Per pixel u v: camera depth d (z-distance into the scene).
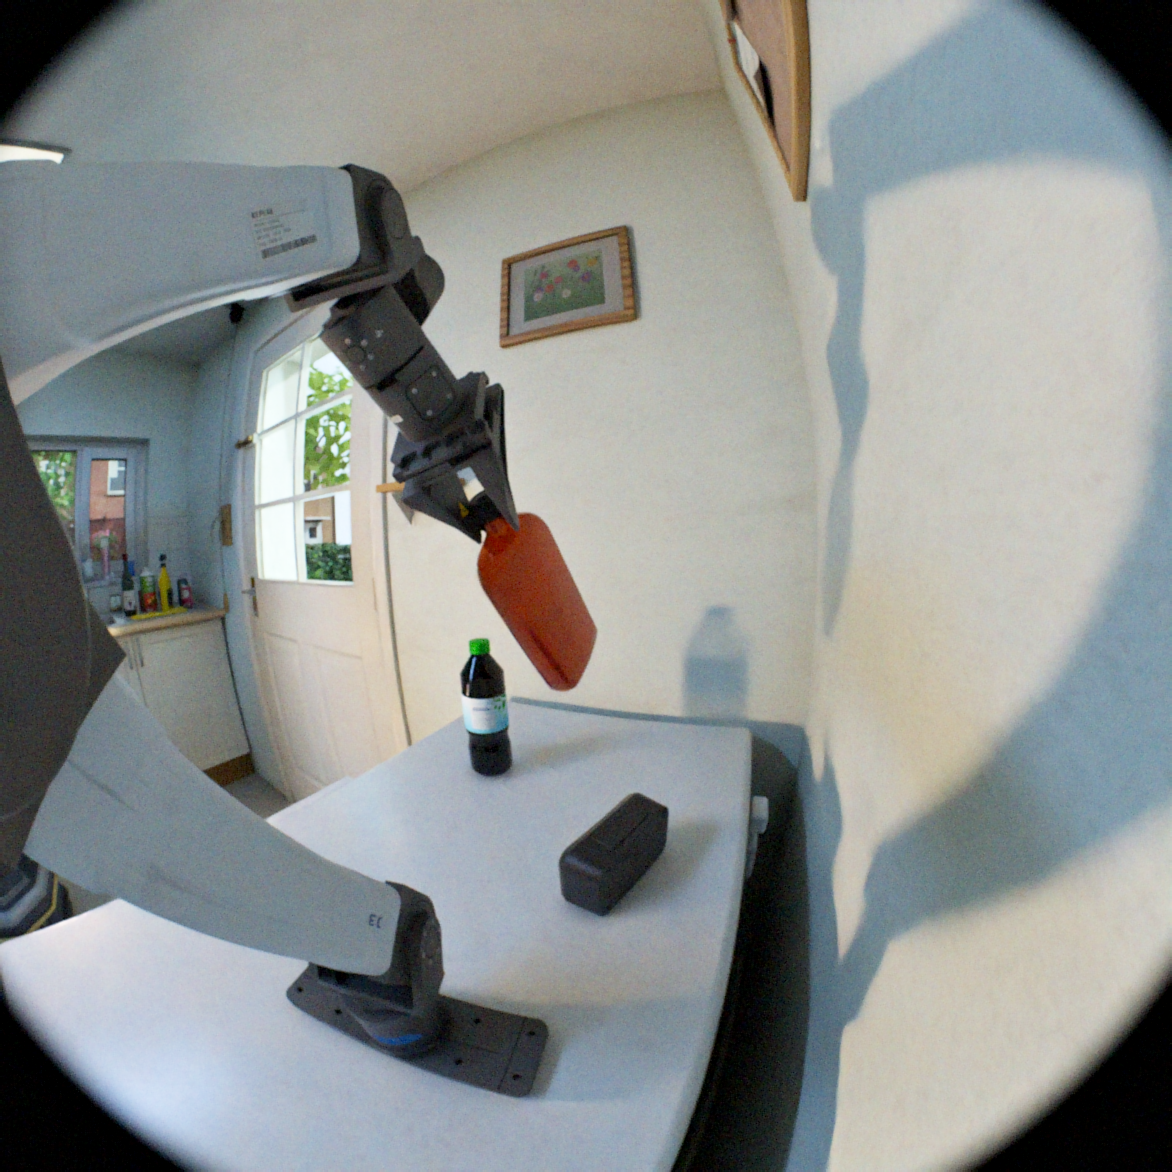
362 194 0.137
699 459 0.702
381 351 0.216
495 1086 0.110
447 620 0.940
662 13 0.336
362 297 0.194
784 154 0.312
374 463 0.980
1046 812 0.064
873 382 0.289
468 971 0.221
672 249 0.674
